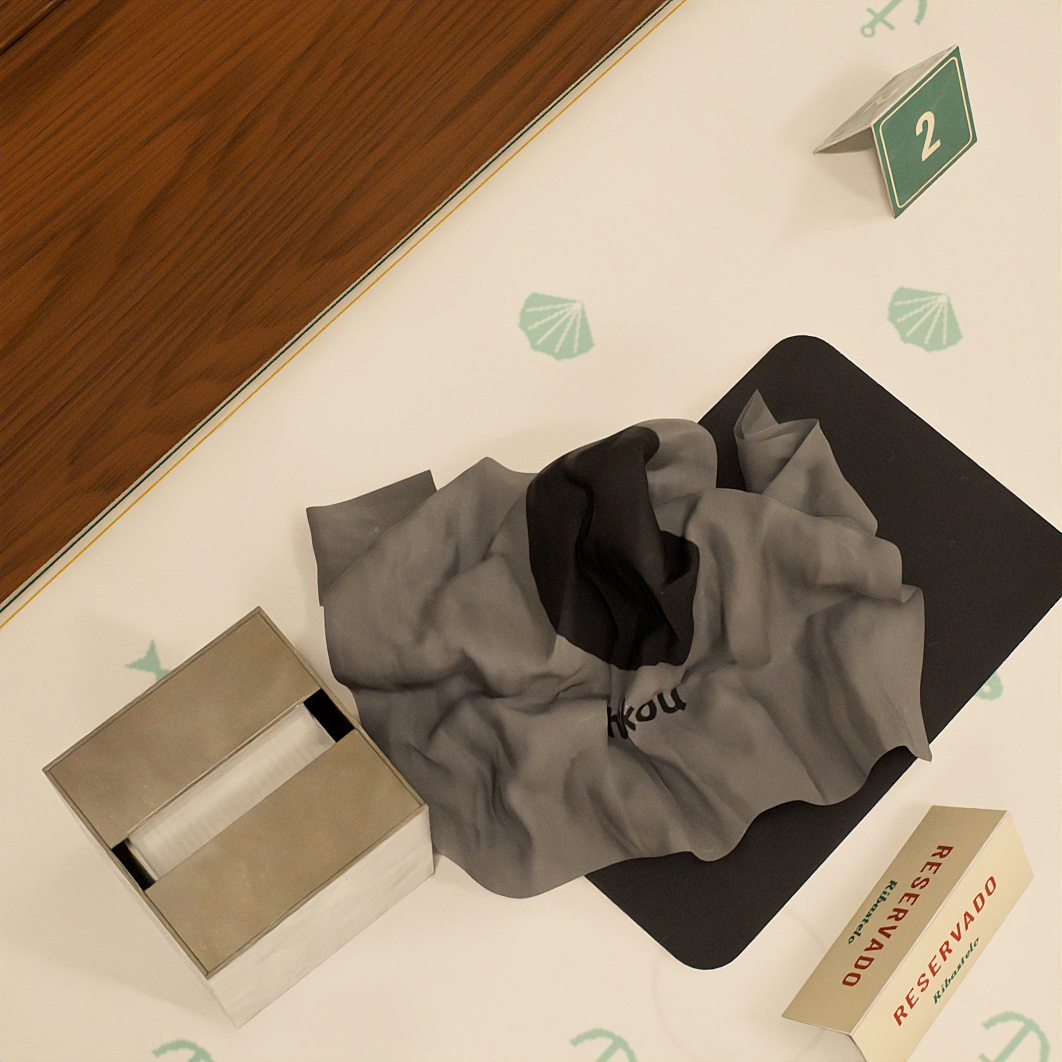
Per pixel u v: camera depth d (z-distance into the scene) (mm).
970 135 1065
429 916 931
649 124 1067
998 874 913
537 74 1419
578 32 1431
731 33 1086
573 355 1026
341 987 919
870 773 954
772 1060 912
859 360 1028
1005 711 968
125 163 1390
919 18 1096
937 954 897
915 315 1037
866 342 1031
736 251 1047
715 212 1054
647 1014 918
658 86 1074
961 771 958
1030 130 1074
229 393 1334
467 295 1032
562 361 1024
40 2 1433
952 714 964
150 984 918
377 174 1390
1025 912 936
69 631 969
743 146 1067
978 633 978
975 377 1026
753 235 1050
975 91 1082
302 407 1009
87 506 1306
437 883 936
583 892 936
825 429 1012
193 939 815
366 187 1387
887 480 1003
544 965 925
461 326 1027
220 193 1384
